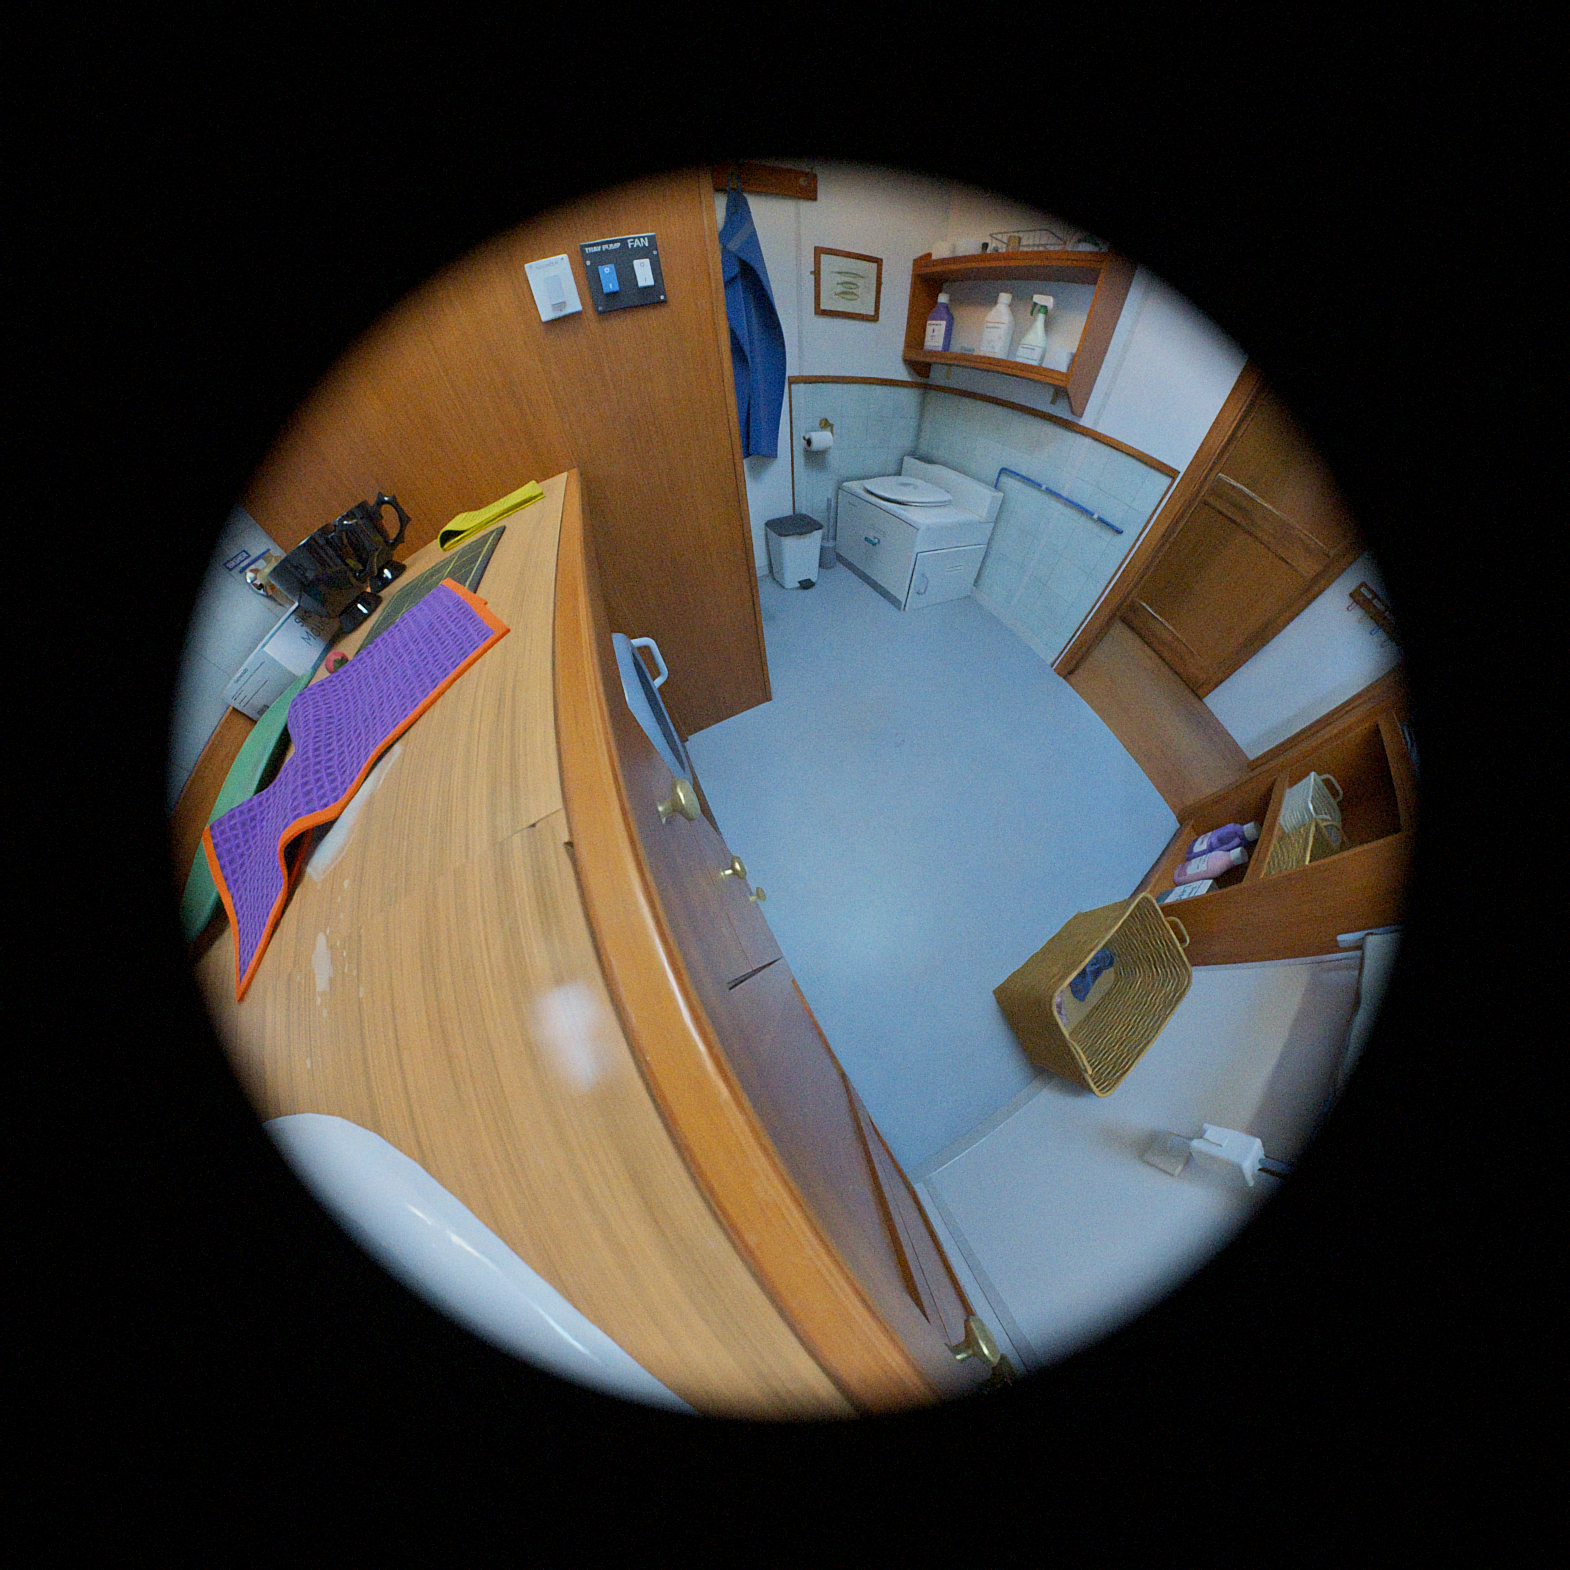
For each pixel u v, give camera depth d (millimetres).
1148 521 610
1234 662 952
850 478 1296
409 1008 63
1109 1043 550
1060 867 886
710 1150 53
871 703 1182
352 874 83
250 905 67
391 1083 50
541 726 110
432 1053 58
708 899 272
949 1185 447
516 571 184
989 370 644
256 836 84
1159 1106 306
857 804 1011
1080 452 663
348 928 72
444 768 104
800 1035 394
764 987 305
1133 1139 289
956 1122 600
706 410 395
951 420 981
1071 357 431
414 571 262
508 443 293
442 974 69
